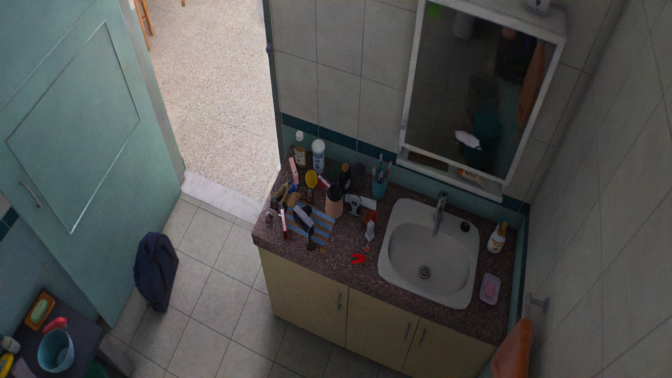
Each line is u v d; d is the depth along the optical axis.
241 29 3.929
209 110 3.387
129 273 2.505
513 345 1.259
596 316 0.911
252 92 3.495
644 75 0.918
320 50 1.696
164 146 2.635
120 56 2.057
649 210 0.781
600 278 0.938
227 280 2.640
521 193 1.761
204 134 3.256
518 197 1.783
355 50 1.632
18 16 1.443
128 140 2.266
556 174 1.490
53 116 1.707
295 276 2.011
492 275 1.777
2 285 1.747
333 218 1.915
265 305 2.564
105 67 1.967
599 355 0.850
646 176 0.821
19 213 1.625
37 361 1.792
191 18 4.026
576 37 1.249
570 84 1.359
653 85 0.865
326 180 2.022
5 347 1.743
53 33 1.615
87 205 2.028
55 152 1.758
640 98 0.918
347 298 1.956
